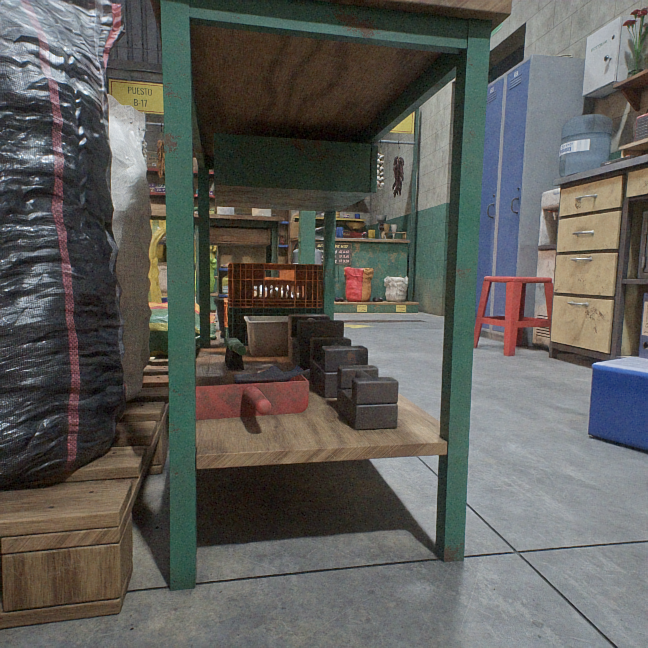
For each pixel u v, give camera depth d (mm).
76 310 775
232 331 1862
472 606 731
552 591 771
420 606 728
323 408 999
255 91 1064
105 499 721
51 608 684
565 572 820
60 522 674
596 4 3297
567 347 2761
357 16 719
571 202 2706
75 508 694
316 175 1274
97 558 688
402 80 989
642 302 2440
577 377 2368
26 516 672
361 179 1297
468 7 726
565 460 1308
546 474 1214
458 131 780
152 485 1111
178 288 709
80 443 811
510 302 2943
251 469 1206
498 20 755
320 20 710
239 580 785
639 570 833
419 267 6159
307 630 676
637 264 2412
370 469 1219
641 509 1048
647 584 797
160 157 5497
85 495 733
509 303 2951
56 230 750
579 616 718
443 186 5494
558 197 3074
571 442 1449
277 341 1585
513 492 1110
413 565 827
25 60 724
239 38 825
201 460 742
